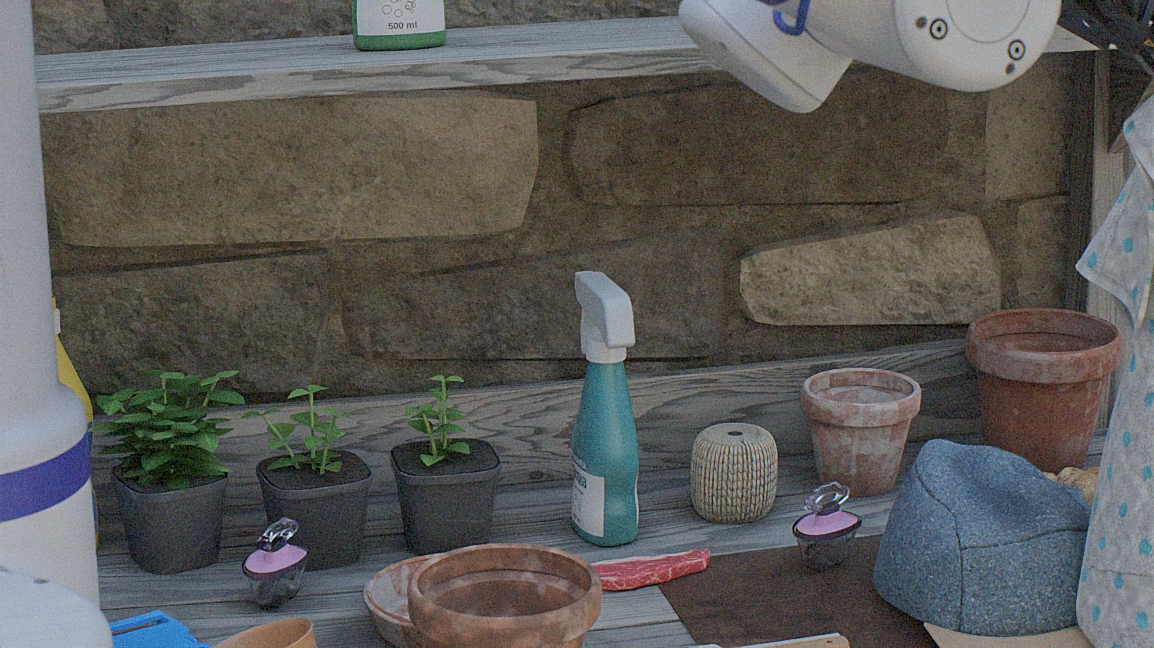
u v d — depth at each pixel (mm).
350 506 1495
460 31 1576
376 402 1644
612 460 1481
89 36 1621
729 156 1644
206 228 1659
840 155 1642
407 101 1637
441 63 1417
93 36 1621
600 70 1418
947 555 1234
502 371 1690
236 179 1647
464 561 1262
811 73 984
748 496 1502
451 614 1161
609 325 1460
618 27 1541
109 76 1449
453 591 1253
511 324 1670
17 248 980
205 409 1528
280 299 1664
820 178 1648
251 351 1673
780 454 1653
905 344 1685
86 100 1424
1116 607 1127
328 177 1646
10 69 966
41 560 993
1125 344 1605
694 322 1671
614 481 1485
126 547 1588
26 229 985
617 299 1466
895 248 1653
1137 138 1088
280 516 1500
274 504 1503
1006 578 1200
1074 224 1618
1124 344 1605
